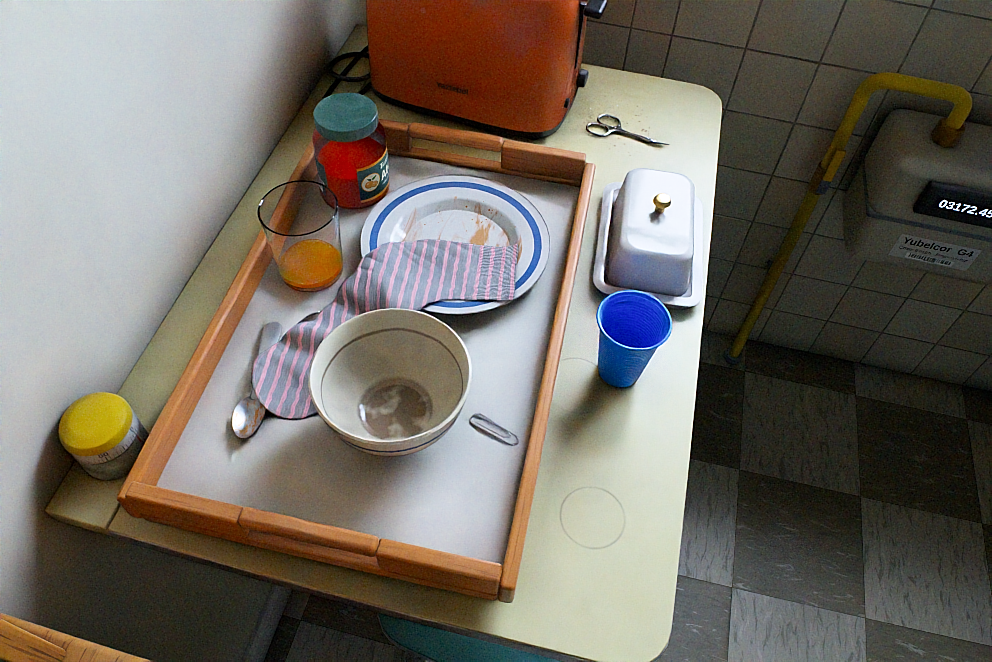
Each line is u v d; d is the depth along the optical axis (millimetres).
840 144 1192
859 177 1251
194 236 798
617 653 595
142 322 736
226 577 1075
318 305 753
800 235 1369
